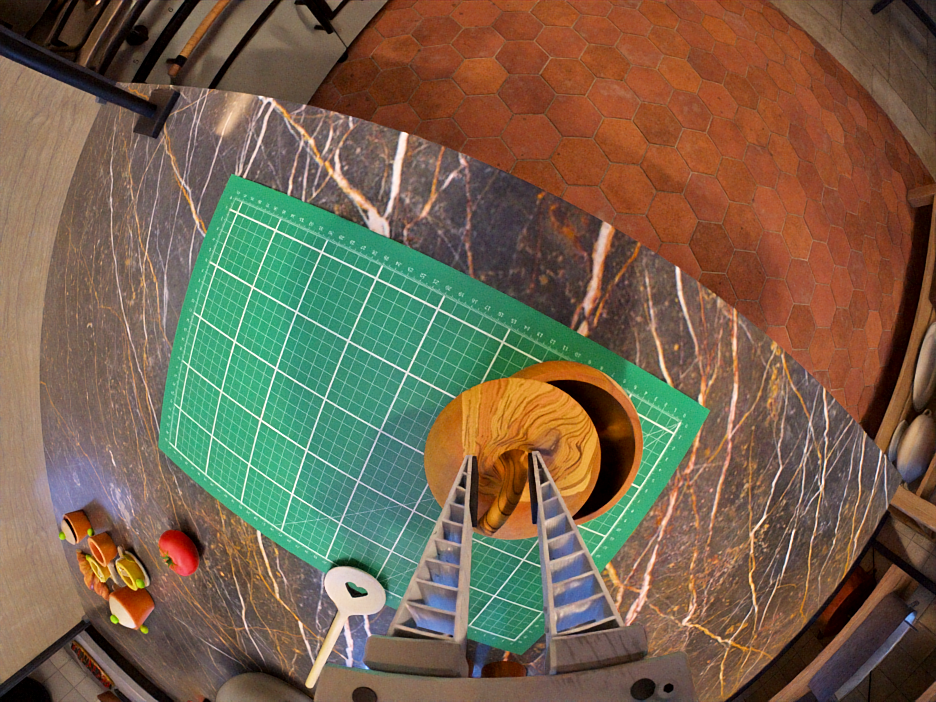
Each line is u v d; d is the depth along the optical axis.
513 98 1.000
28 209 0.233
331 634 0.314
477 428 0.185
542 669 0.313
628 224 1.028
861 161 0.838
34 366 0.333
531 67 0.976
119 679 0.444
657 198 1.006
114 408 0.323
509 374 0.270
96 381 0.322
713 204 0.986
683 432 0.263
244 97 0.258
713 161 0.961
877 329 0.943
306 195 0.267
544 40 0.952
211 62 0.524
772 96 0.872
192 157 0.270
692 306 0.253
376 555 0.302
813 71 0.799
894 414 0.796
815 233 0.941
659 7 0.866
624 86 0.955
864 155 0.830
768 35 0.805
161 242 0.285
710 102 0.923
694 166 0.973
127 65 0.336
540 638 0.305
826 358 1.000
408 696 0.064
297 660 0.349
